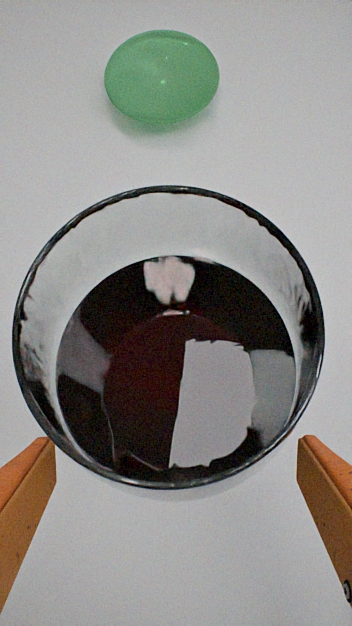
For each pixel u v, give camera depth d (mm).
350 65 331
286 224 297
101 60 335
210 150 313
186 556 246
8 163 312
